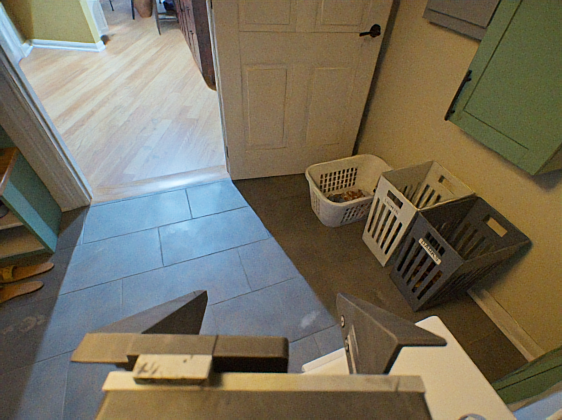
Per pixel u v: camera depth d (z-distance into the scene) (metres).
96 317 1.324
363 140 2.134
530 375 0.920
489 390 0.329
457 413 0.311
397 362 0.344
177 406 0.082
